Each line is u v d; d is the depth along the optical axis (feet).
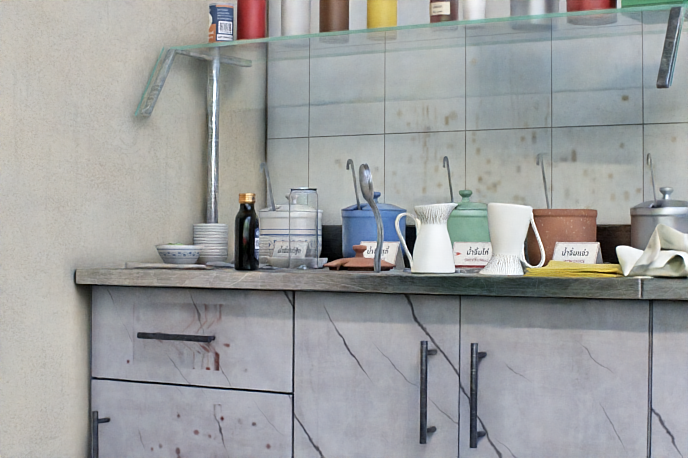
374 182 10.136
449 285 7.395
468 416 7.485
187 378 8.508
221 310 8.377
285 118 10.562
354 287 7.709
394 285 7.574
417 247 7.709
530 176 9.477
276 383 8.156
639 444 6.964
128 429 8.756
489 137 9.647
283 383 8.129
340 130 10.298
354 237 9.528
